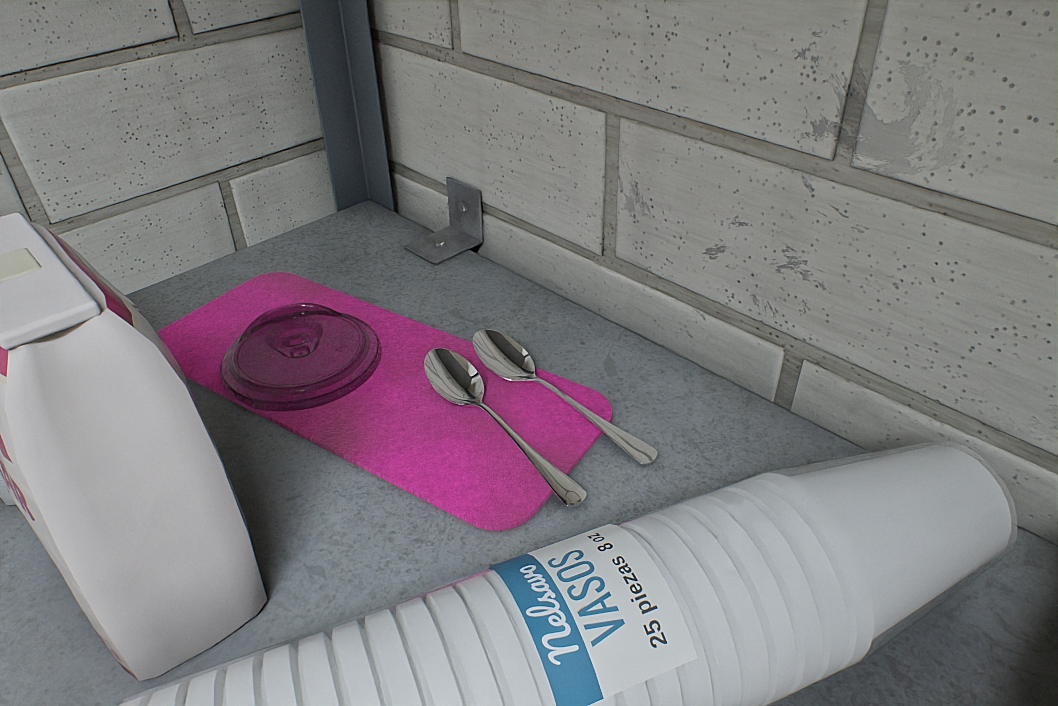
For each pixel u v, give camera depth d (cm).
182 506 29.0
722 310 48.0
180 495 28.7
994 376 37.3
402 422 44.4
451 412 45.0
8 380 23.5
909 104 34.6
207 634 32.7
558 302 55.0
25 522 39.3
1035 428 36.9
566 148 51.1
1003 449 38.9
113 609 28.9
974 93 32.6
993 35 31.2
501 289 56.5
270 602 35.2
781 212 41.7
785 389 47.2
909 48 33.6
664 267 49.6
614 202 50.5
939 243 36.4
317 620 34.4
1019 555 36.6
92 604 28.5
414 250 60.9
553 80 49.7
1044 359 35.3
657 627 25.3
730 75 40.3
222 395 47.0
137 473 27.3
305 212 73.7
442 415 44.8
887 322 40.1
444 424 44.2
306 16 58.2
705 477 41.0
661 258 49.4
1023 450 38.2
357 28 59.5
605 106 47.5
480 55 53.1
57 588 36.0
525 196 56.2
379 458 42.0
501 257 61.6
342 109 63.7
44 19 52.6
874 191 37.8
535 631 24.7
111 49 56.3
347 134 65.0
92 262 61.5
